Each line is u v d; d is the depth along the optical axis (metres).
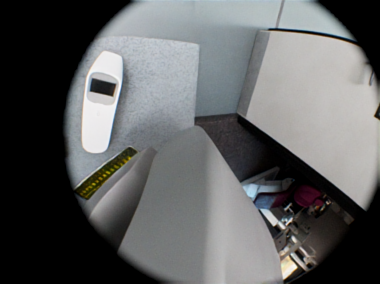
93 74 0.129
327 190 0.955
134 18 0.735
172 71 0.216
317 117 0.918
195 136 0.062
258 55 1.256
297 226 3.516
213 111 1.456
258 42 1.231
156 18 0.802
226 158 2.029
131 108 0.211
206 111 1.409
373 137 0.656
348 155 0.782
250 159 2.429
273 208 2.933
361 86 0.675
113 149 0.227
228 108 1.544
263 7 1.118
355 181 0.753
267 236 0.064
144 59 0.186
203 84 1.239
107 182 0.062
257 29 1.213
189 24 0.925
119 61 0.154
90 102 0.145
